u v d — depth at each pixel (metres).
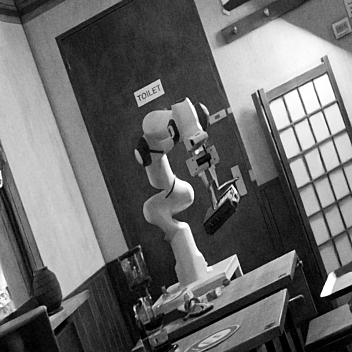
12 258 4.490
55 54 5.558
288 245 5.434
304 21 5.341
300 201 5.141
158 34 5.464
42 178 5.016
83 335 4.823
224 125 5.443
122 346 5.387
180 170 5.496
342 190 5.231
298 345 4.332
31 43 5.574
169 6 5.444
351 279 2.734
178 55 5.455
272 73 5.385
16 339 1.127
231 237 5.479
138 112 5.509
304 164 5.178
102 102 5.536
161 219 4.719
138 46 5.485
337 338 3.931
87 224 5.513
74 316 4.787
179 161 5.494
